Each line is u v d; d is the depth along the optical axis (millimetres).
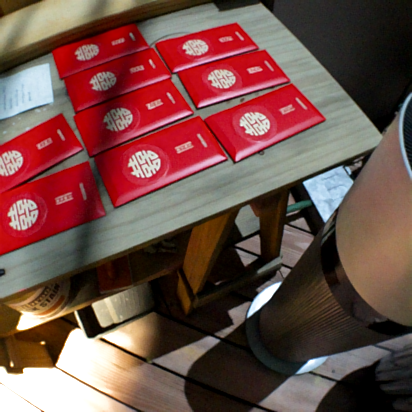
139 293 1145
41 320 871
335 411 990
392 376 824
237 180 481
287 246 1264
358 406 975
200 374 1059
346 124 529
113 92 552
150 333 1121
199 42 609
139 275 923
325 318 543
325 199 1256
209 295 921
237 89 553
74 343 1100
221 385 1043
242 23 651
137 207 462
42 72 588
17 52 580
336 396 1013
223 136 509
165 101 540
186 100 550
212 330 1127
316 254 533
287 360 1002
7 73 595
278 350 944
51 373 1048
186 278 959
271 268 968
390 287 350
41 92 562
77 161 497
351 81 1145
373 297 389
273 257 969
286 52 609
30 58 604
